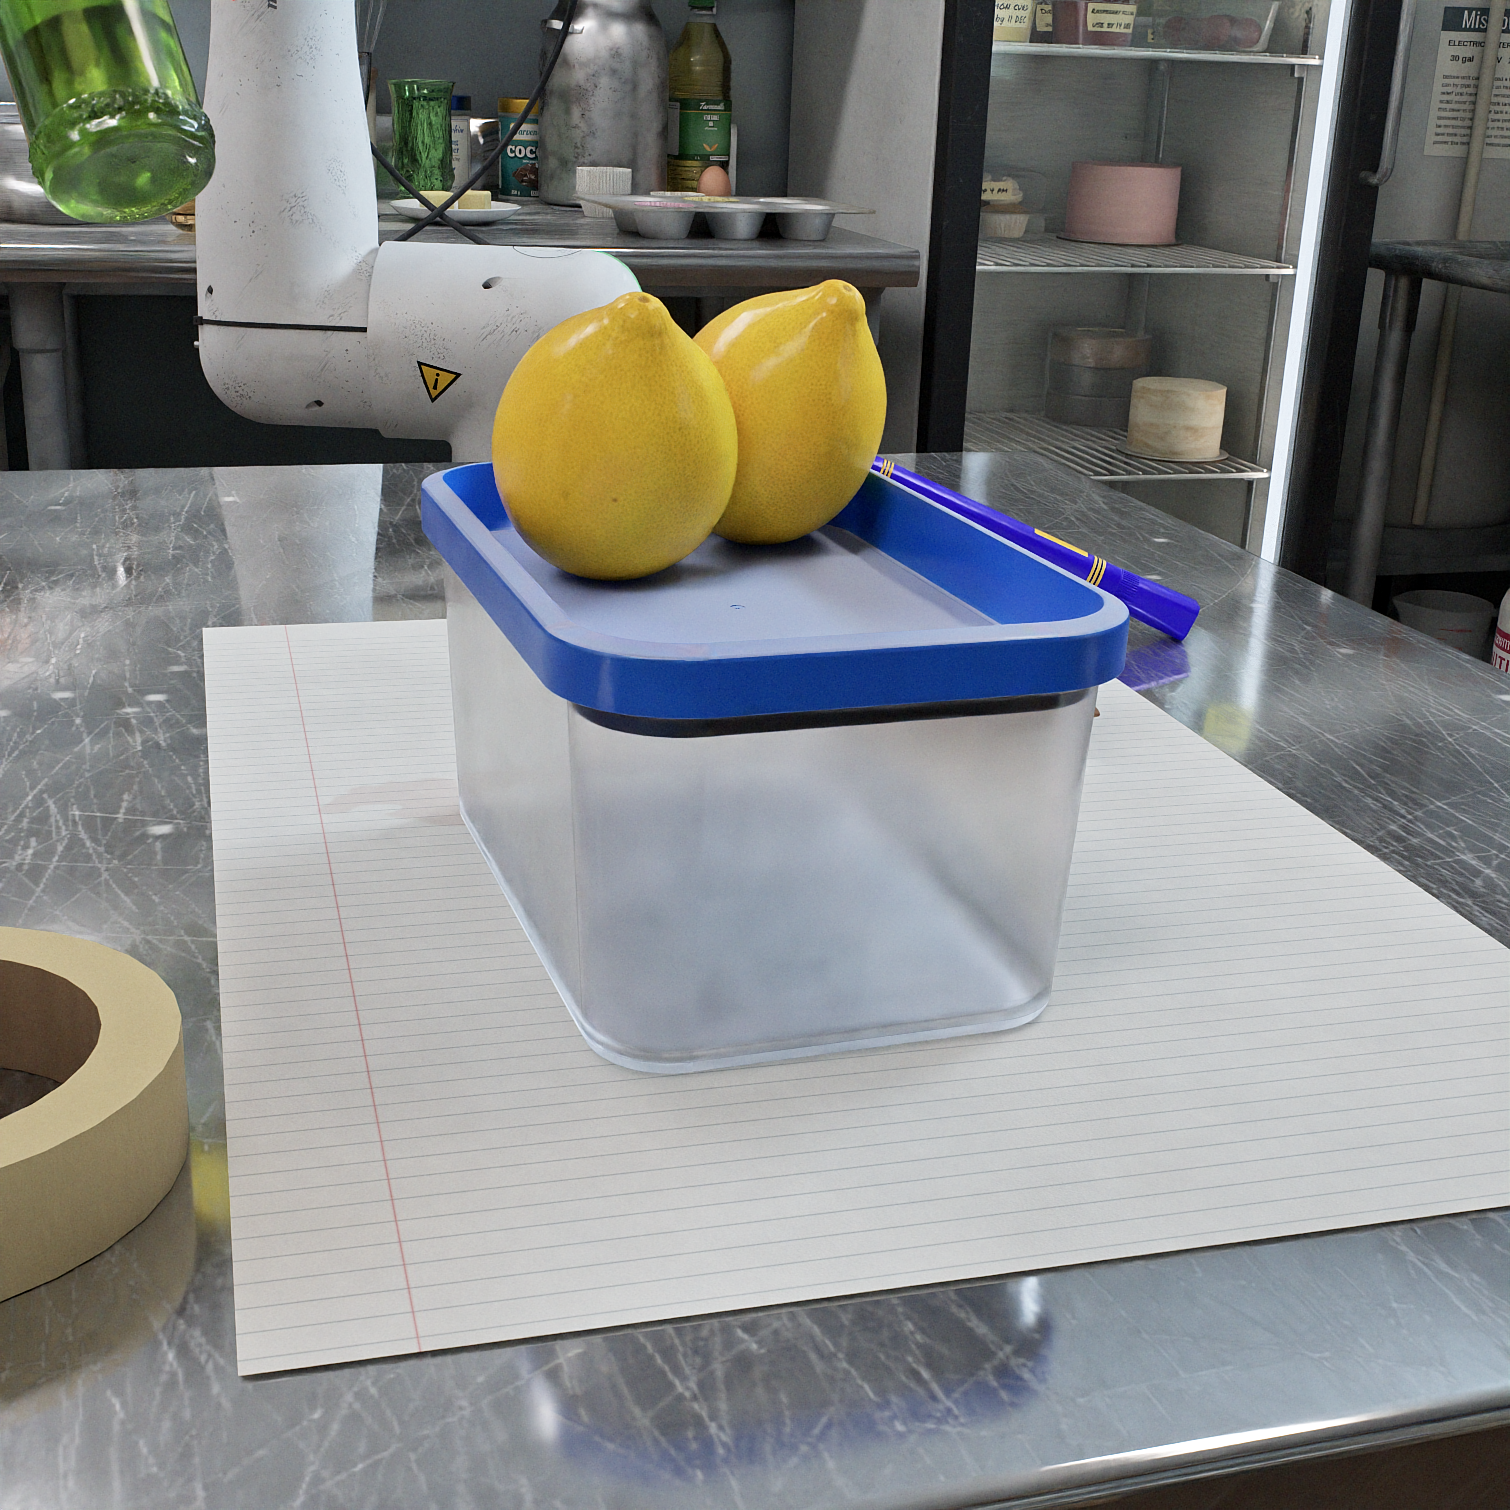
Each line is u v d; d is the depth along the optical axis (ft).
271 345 4.390
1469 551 9.459
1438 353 8.979
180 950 1.460
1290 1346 1.057
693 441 1.452
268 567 2.518
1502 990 1.476
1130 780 1.880
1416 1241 1.158
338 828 1.689
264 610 2.329
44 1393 0.982
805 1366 1.025
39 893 1.546
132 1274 1.078
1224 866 1.685
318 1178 1.170
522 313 4.354
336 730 1.927
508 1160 1.197
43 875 1.579
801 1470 0.950
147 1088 1.115
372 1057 1.312
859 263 7.024
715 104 8.667
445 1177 1.177
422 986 1.413
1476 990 1.474
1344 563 9.259
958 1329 1.060
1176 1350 1.050
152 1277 1.076
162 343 8.860
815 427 1.561
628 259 6.783
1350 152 7.945
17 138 6.459
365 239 4.460
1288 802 1.839
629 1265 1.099
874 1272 1.102
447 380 4.390
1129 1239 1.143
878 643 1.212
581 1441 0.963
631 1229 1.133
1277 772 1.927
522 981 1.427
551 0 8.850
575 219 7.754
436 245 4.478
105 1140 1.082
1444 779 1.926
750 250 6.908
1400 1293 1.107
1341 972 1.494
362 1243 1.109
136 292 6.729
